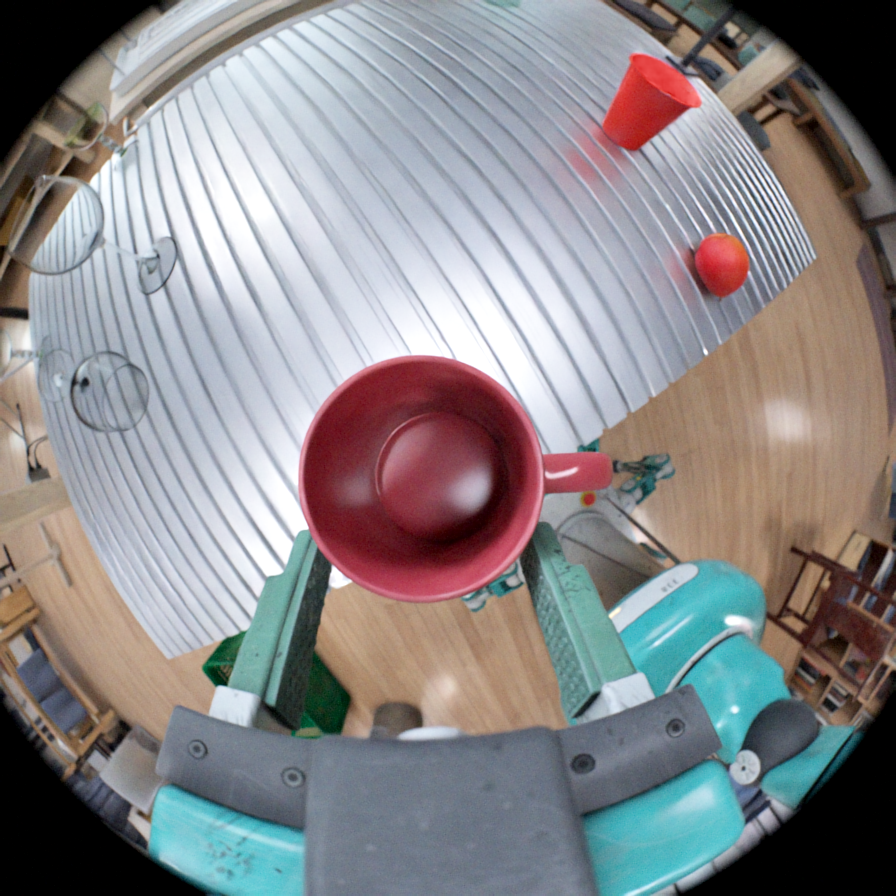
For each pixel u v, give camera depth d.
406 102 0.289
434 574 0.127
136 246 0.305
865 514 1.301
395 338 0.337
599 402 0.338
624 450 1.122
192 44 0.201
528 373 0.332
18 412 0.973
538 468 0.104
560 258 0.320
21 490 0.417
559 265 0.320
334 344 0.324
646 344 0.332
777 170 0.963
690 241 0.318
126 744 1.005
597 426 0.341
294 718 0.063
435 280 0.319
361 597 1.155
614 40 0.263
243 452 0.333
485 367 0.331
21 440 1.015
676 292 0.329
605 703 0.058
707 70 0.584
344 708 1.125
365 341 0.324
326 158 0.297
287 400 0.328
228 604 0.354
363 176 0.302
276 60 0.261
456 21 0.261
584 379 0.336
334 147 0.295
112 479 0.336
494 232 0.316
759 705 0.177
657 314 0.329
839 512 1.251
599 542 0.685
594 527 0.755
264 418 0.329
